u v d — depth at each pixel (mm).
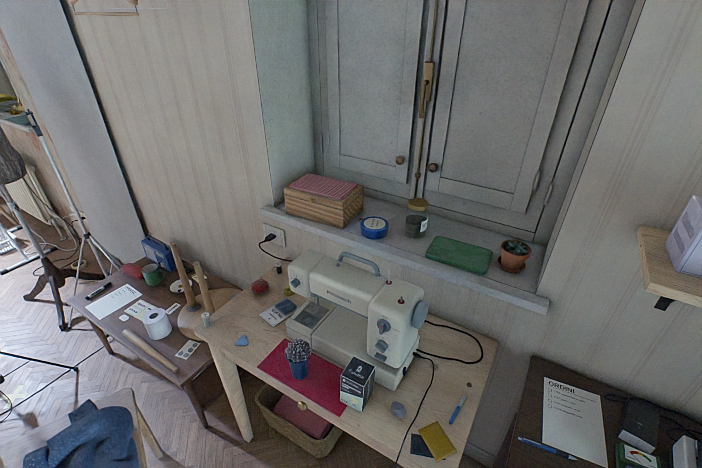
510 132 1109
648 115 709
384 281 976
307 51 1353
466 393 1004
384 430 914
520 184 1162
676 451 830
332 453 1558
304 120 1457
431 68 1125
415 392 1005
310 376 1044
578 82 970
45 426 1188
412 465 855
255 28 1116
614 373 1014
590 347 1016
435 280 1197
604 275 902
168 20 1272
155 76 1458
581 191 839
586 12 893
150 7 1288
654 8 634
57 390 1791
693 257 636
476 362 1086
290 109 1366
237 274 1869
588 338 1006
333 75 1328
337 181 1384
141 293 1797
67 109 1952
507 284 1063
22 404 1723
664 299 841
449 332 1191
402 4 1096
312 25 1301
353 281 973
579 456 861
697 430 913
